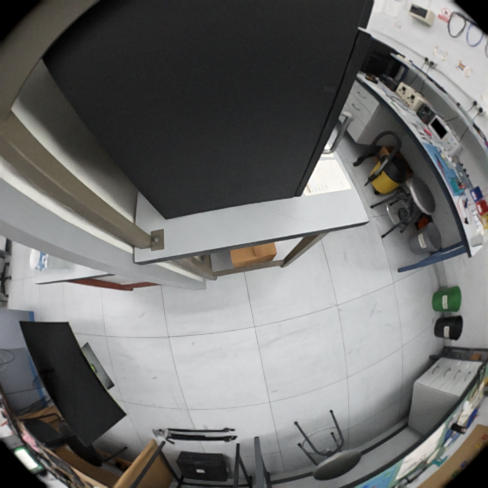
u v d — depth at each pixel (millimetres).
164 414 863
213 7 57
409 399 791
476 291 655
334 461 380
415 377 869
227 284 1191
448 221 1008
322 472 350
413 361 932
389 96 863
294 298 1161
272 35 90
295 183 350
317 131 219
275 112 184
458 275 903
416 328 1032
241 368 1016
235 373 1004
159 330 1084
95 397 684
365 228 1315
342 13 54
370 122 1128
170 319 1111
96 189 269
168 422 838
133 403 869
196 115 170
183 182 284
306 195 426
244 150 242
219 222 404
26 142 68
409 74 786
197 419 868
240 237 394
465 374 350
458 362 518
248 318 1123
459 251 578
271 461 708
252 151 247
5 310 579
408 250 1254
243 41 95
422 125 771
